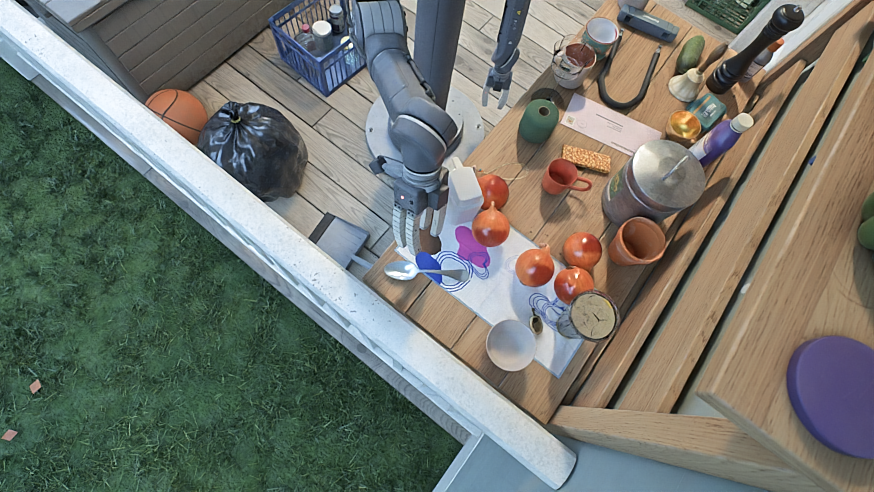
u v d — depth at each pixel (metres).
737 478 0.415
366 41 0.821
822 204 0.356
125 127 0.900
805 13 1.996
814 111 0.783
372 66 0.800
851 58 0.817
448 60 1.477
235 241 1.777
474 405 0.778
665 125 1.095
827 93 0.788
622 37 1.177
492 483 1.078
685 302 0.722
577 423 0.732
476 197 0.848
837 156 0.373
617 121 1.083
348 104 2.029
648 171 0.860
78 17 1.402
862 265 0.341
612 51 1.138
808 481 0.324
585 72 1.044
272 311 1.718
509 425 0.772
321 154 1.936
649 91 1.125
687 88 1.102
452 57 1.481
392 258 0.925
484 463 1.266
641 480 0.577
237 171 1.565
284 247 0.841
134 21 1.574
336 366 1.676
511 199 0.993
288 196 1.776
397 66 0.740
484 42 2.213
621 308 0.963
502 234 0.889
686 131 1.080
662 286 0.859
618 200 0.936
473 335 0.888
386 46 0.792
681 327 0.675
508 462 1.085
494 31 2.242
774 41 0.980
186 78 1.908
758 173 0.816
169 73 1.822
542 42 2.246
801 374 0.299
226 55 2.016
